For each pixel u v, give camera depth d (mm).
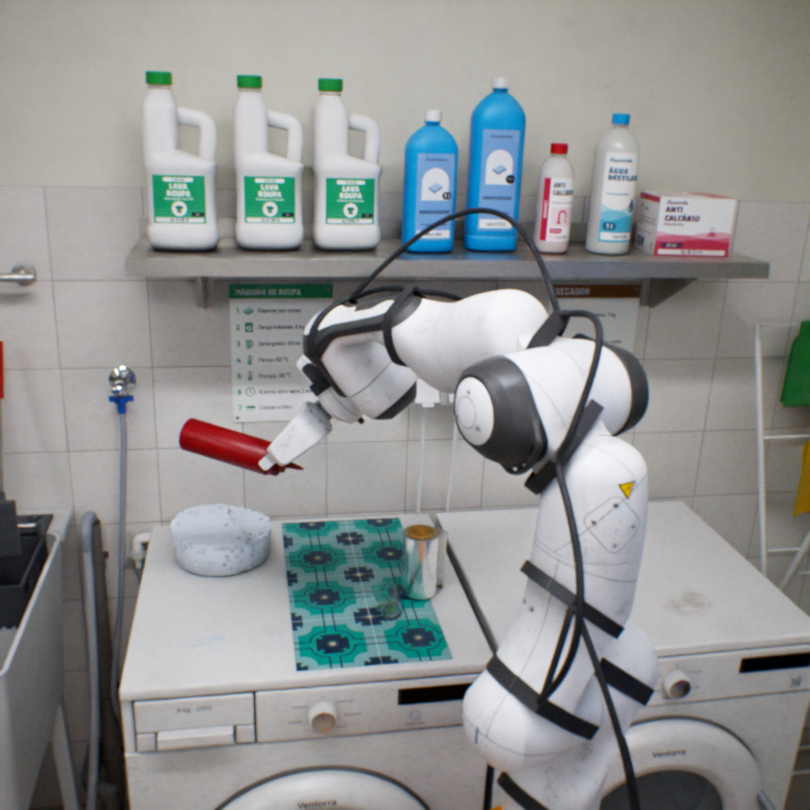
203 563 1622
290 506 1921
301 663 1387
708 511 2129
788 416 2082
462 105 1707
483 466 1976
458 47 1670
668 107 1783
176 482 1854
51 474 1799
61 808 2062
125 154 1624
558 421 839
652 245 1699
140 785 1375
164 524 1881
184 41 1579
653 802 1883
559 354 873
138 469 1829
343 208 1560
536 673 867
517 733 852
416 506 1923
